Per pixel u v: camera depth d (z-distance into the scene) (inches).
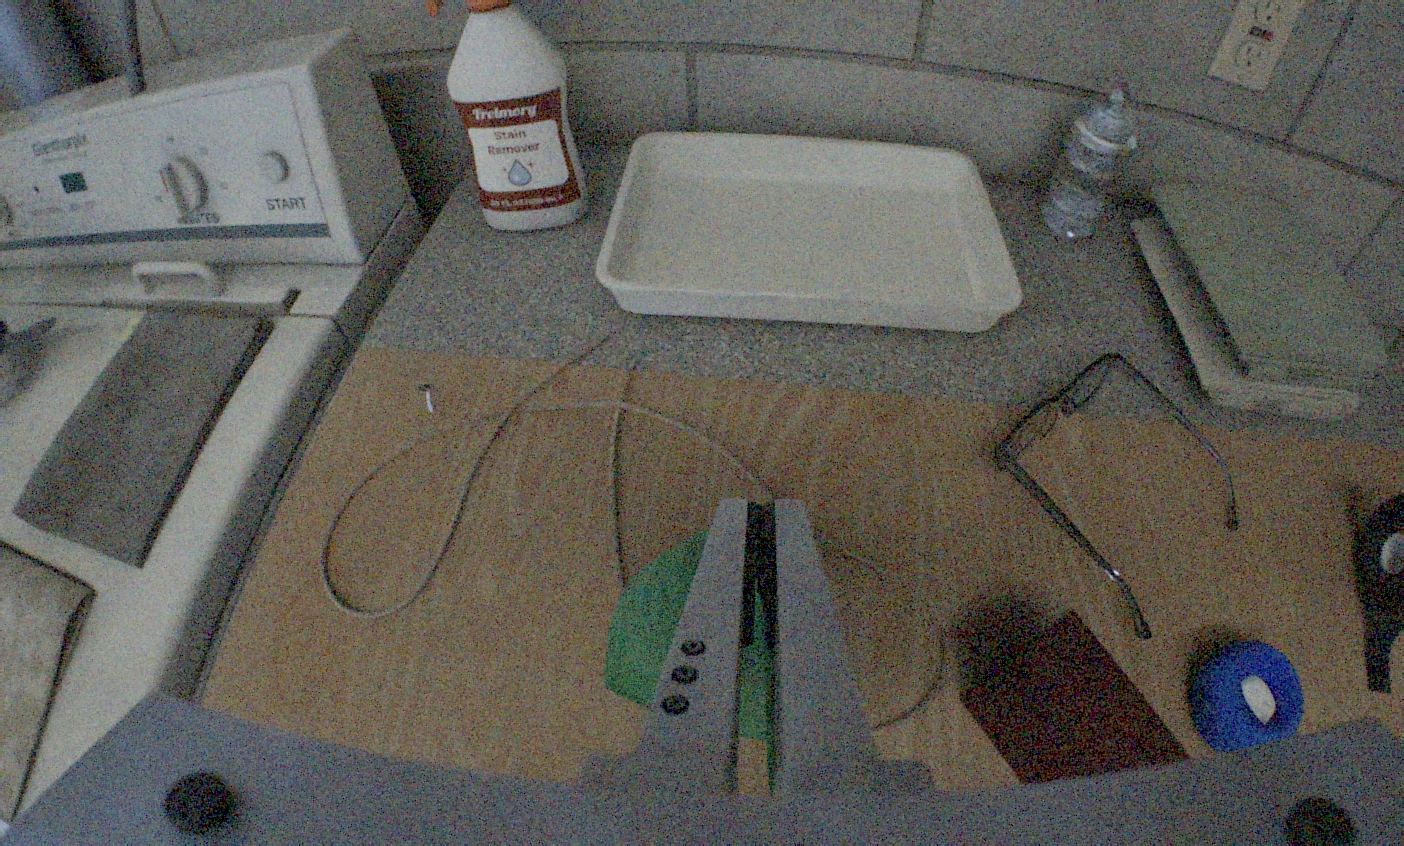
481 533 14.51
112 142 16.99
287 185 17.97
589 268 20.04
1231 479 15.20
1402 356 26.10
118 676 11.52
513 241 20.93
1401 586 11.20
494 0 15.23
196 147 17.13
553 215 20.82
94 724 10.70
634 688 11.69
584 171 23.36
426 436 15.95
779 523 5.28
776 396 16.92
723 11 19.83
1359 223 20.89
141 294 19.37
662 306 18.19
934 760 11.52
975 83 20.62
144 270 18.28
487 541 14.40
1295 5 15.01
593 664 12.77
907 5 18.80
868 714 12.14
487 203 20.35
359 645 12.75
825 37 20.16
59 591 12.09
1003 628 13.12
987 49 19.52
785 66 21.23
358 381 17.24
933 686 12.43
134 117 16.35
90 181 18.10
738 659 3.72
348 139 18.01
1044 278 20.00
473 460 15.71
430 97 23.29
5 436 15.70
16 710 10.19
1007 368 17.65
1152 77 18.89
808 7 19.37
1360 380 14.93
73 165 17.62
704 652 3.59
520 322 18.66
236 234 19.37
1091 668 10.44
